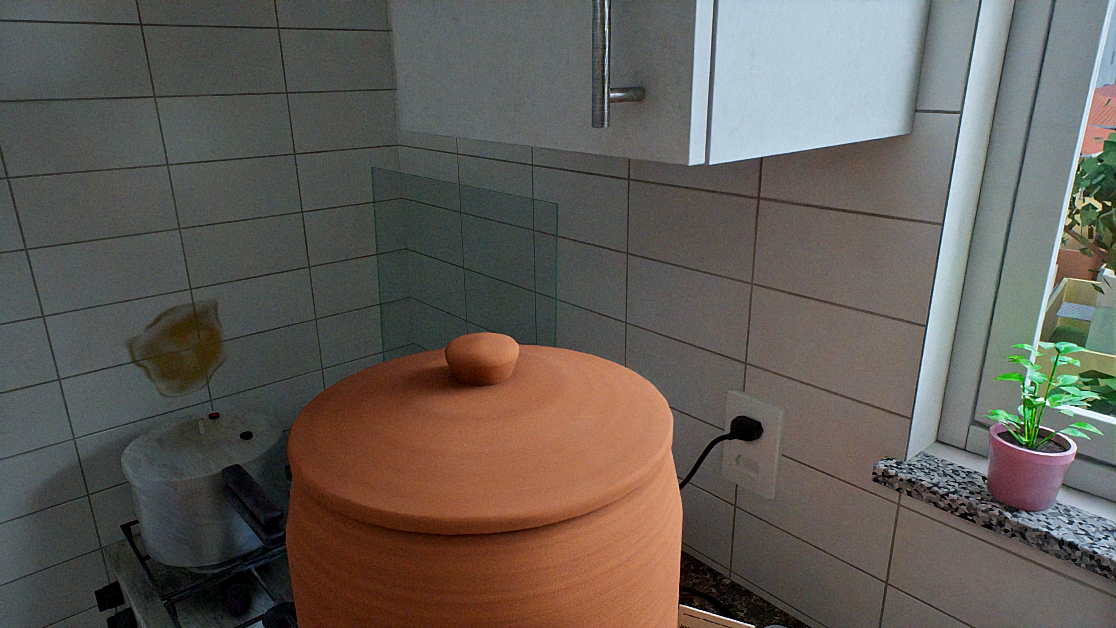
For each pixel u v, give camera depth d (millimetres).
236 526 1077
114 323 1155
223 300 1255
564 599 390
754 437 881
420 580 380
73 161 1071
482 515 371
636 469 411
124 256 1142
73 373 1135
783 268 828
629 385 503
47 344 1104
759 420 889
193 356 1244
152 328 1192
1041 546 663
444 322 1417
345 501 387
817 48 557
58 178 1064
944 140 673
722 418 945
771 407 873
